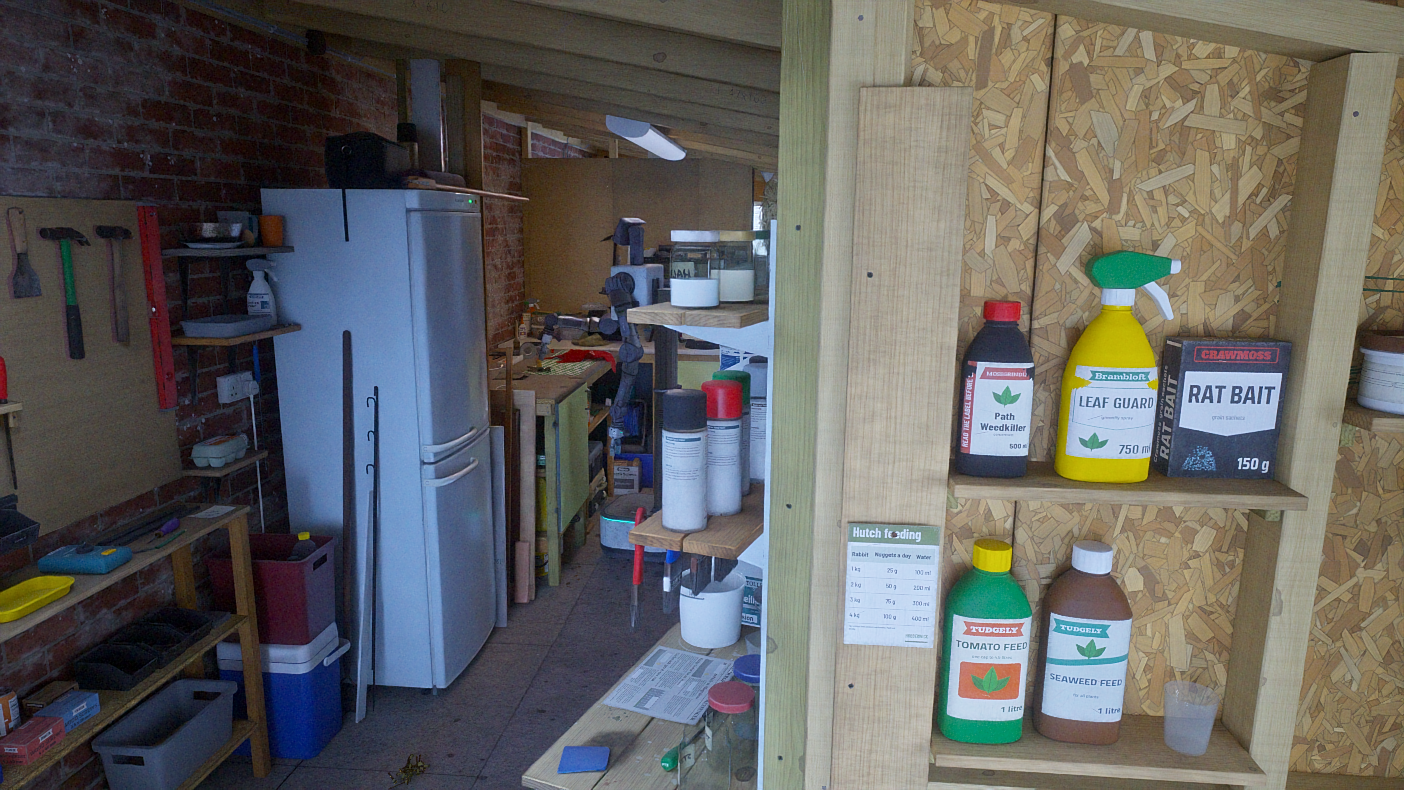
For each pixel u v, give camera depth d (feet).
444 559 10.534
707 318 3.828
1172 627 3.657
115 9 7.923
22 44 6.976
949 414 3.284
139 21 8.215
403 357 9.942
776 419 4.112
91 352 7.587
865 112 3.103
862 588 3.401
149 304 8.261
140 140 8.266
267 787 9.070
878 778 3.601
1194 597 3.624
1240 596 3.581
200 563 9.295
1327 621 3.592
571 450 14.463
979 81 3.315
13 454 6.845
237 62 9.678
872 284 3.217
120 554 7.166
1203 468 3.339
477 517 11.464
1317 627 3.601
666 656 5.976
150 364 8.297
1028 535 3.637
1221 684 3.685
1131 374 3.173
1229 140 3.275
